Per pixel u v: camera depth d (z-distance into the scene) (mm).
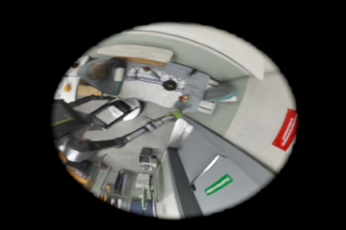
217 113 606
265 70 225
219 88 402
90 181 956
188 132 1454
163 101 537
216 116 608
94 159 1585
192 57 384
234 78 476
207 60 374
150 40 260
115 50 272
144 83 474
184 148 1391
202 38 111
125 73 426
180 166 1185
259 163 211
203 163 808
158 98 524
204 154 858
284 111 174
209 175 645
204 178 680
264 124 259
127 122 1401
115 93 440
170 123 1541
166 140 1667
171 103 550
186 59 425
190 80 511
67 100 447
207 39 113
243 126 367
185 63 485
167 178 1105
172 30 96
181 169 1116
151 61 413
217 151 701
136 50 300
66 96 428
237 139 379
